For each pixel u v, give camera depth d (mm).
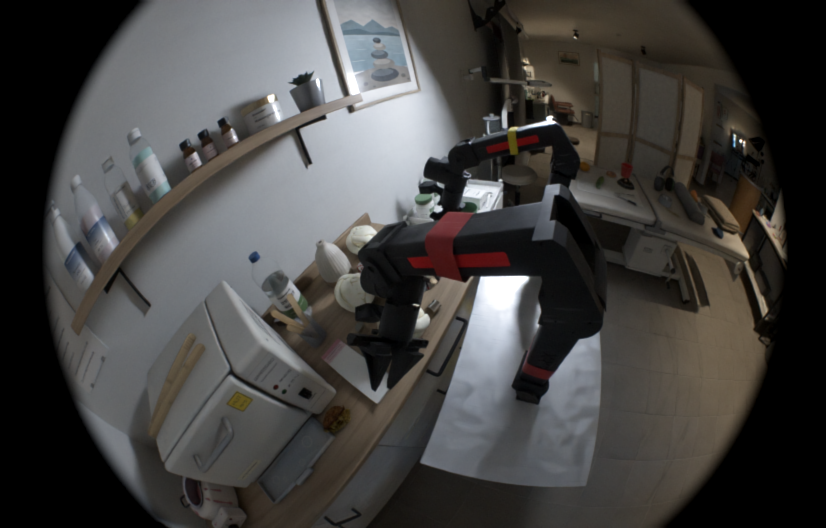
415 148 1166
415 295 348
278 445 303
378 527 570
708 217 658
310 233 750
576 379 387
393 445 492
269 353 289
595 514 317
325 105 460
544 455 288
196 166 295
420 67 1015
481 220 207
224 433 205
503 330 539
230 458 203
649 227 880
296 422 344
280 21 374
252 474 237
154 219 210
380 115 888
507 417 378
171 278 359
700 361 566
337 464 324
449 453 347
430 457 347
